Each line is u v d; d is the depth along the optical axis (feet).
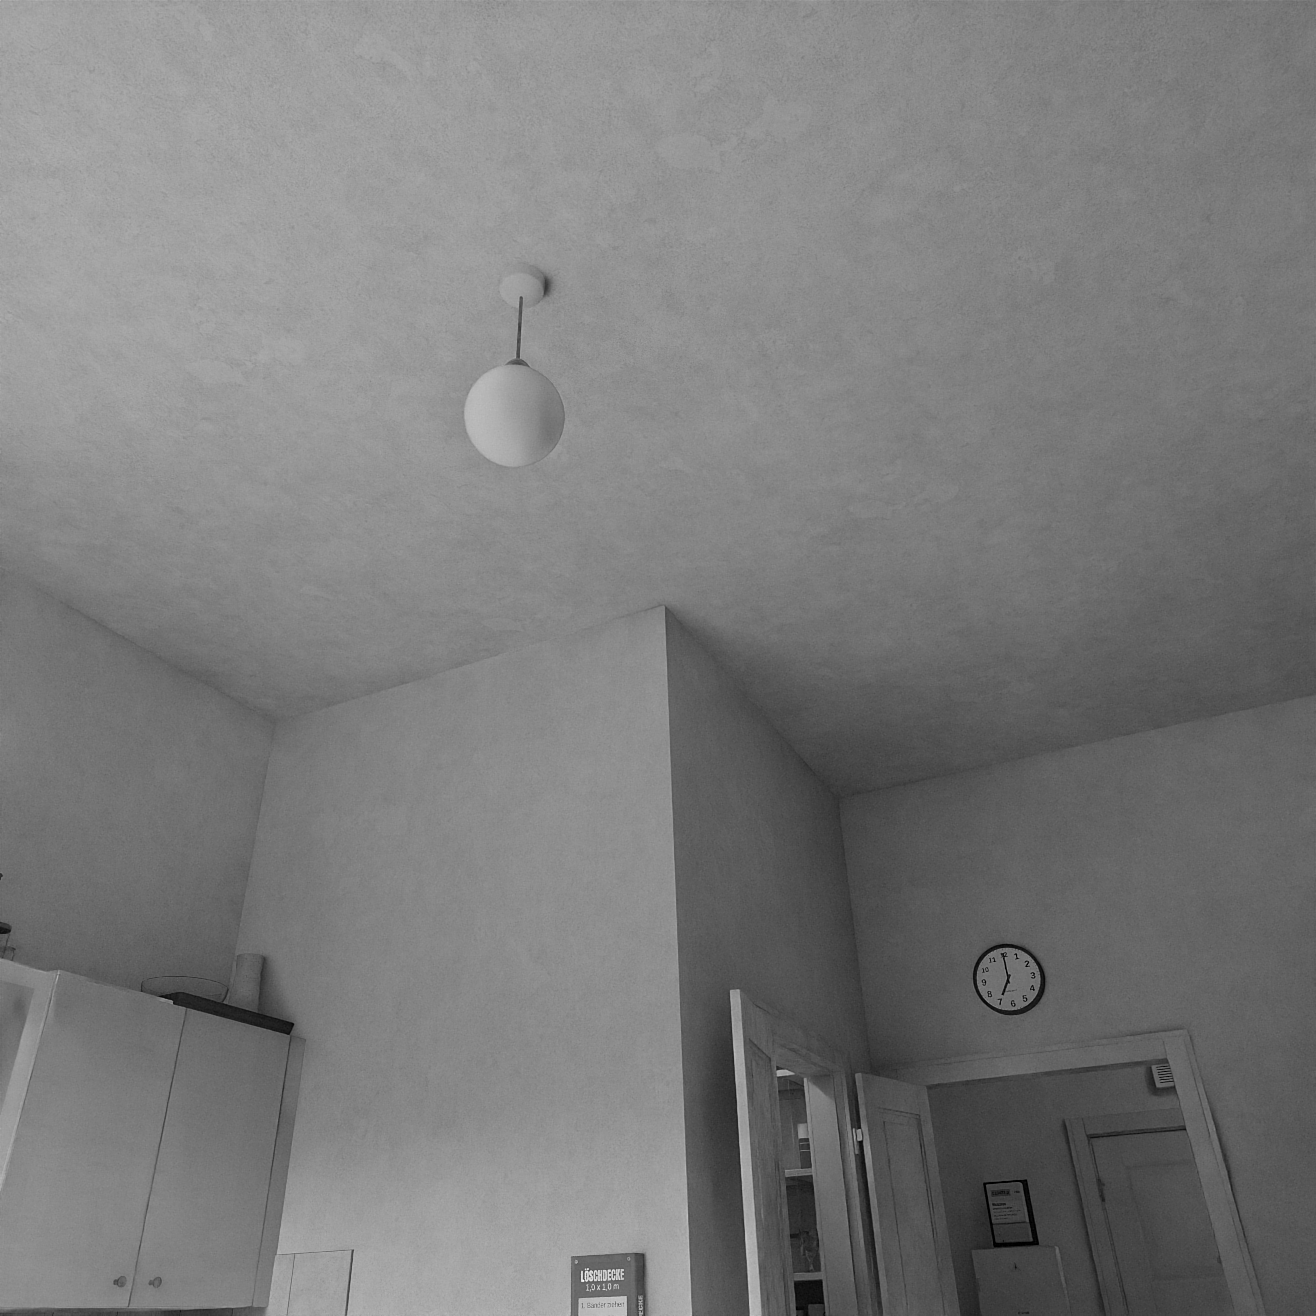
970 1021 13.435
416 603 11.163
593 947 9.795
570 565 10.676
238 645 11.752
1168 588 11.303
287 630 11.527
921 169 7.083
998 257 7.691
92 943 10.289
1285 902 12.478
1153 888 13.185
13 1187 7.885
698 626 11.679
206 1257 9.160
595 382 8.608
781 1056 11.593
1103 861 13.593
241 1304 9.349
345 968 10.993
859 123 6.798
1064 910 13.535
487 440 6.862
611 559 10.611
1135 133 6.907
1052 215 7.408
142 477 9.415
